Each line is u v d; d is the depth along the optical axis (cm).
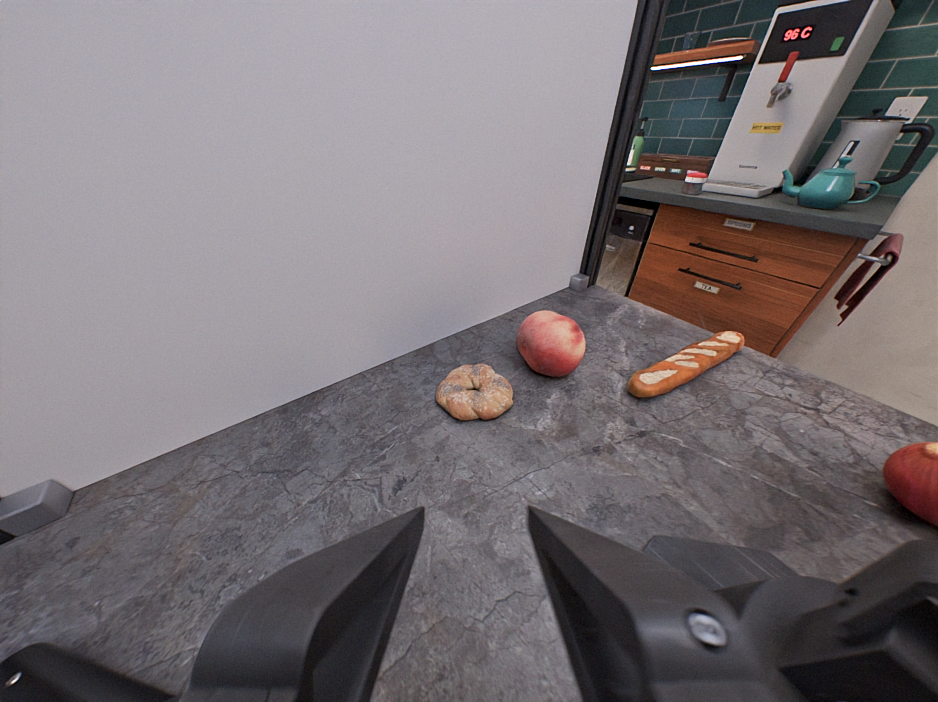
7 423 22.2
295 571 6.7
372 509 25.9
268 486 27.5
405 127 29.2
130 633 19.3
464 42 28.7
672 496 26.7
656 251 113.4
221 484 27.6
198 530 24.4
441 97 29.9
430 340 45.5
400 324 40.5
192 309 25.9
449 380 35.1
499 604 20.6
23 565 22.2
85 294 21.6
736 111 100.2
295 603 5.6
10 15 15.1
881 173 98.8
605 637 8.0
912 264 100.7
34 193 18.2
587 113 42.5
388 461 29.6
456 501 26.4
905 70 88.5
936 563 9.2
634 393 35.5
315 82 23.7
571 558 8.0
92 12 16.5
